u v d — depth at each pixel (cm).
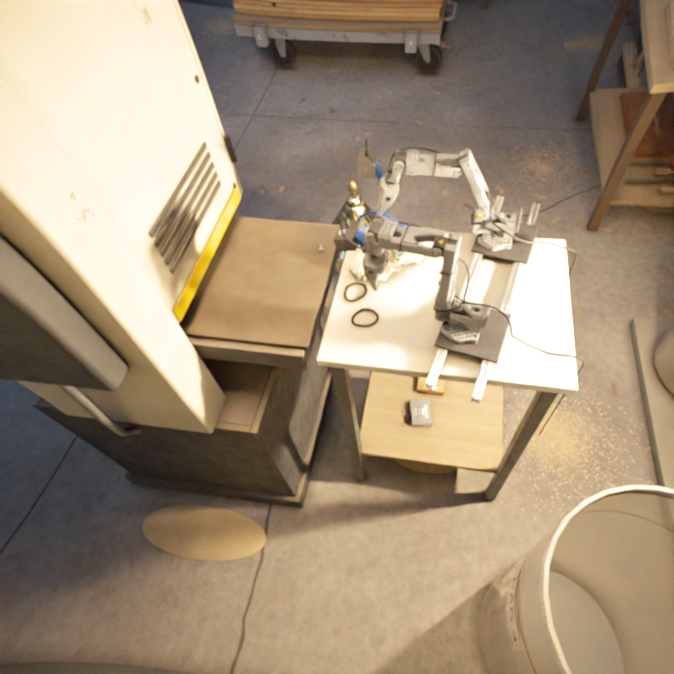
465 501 180.1
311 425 187.6
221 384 136.0
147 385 106.7
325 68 371.9
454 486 183.4
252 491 177.4
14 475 194.1
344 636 157.3
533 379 103.4
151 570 171.2
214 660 155.4
